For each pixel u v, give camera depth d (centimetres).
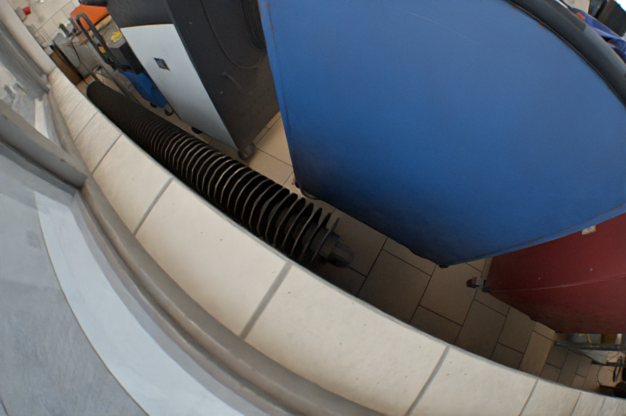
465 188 35.7
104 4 34.2
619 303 18.0
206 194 59.1
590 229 29.9
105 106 74.0
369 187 57.2
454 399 15.2
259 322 19.5
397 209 58.5
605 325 26.2
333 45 26.6
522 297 54.4
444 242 58.2
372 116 35.3
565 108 13.1
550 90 13.3
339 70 30.3
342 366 17.7
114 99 72.6
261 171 111.3
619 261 17.2
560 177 19.3
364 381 17.0
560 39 8.6
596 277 22.9
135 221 23.5
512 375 15.0
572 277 31.1
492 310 81.3
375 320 19.4
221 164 58.8
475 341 76.4
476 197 35.5
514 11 10.1
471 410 14.1
